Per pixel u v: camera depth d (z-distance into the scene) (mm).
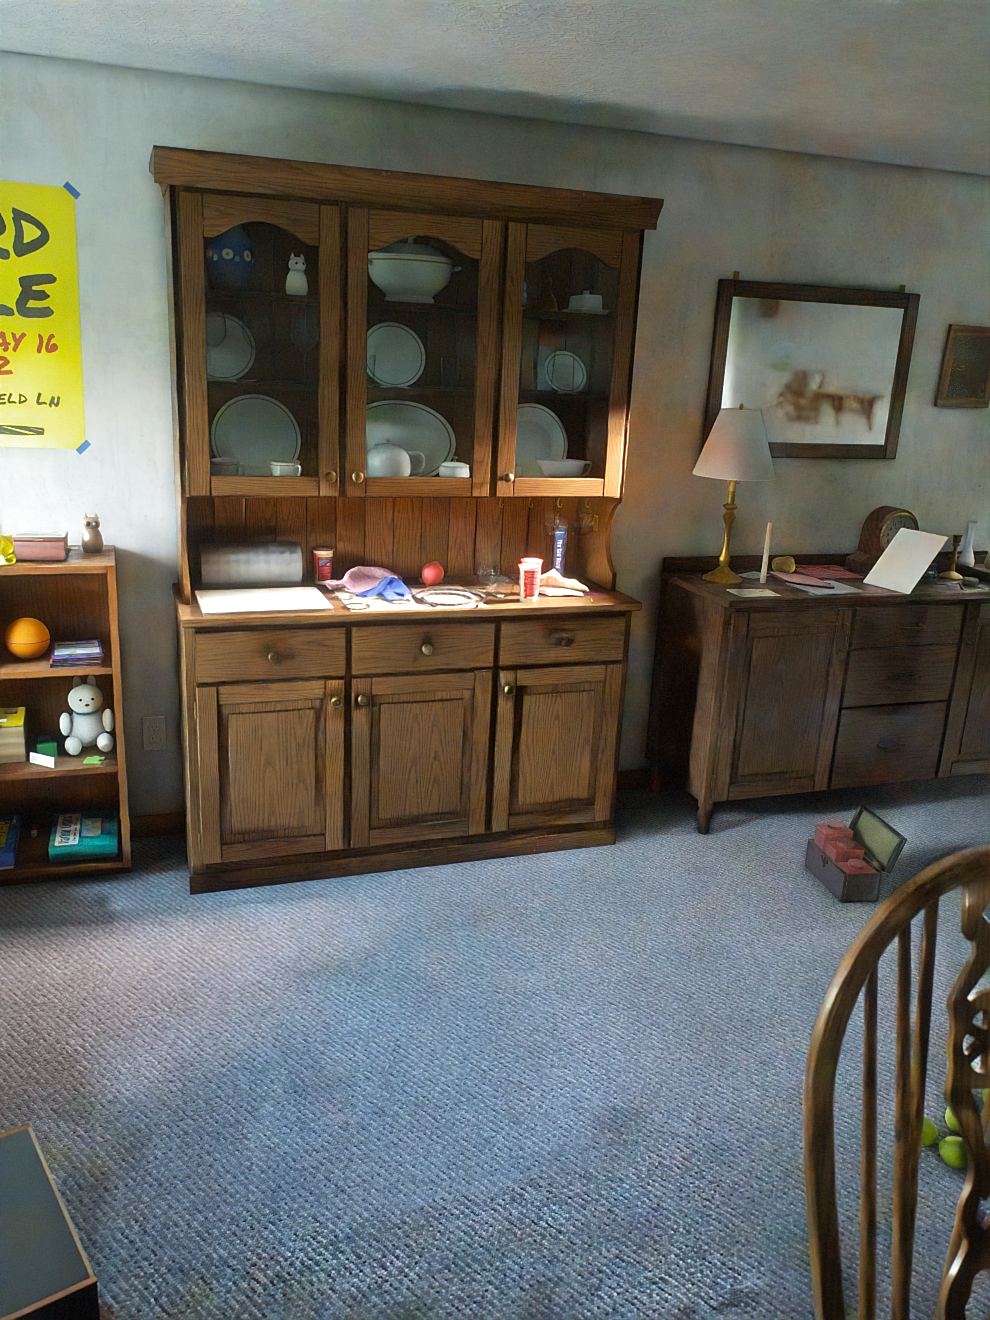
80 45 2690
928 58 2438
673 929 3092
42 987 2676
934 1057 2576
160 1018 2577
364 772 3210
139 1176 2093
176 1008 2618
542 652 3296
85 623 3234
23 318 2967
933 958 1133
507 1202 2074
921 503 4172
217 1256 1921
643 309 3566
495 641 3254
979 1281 1949
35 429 3056
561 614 3304
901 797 4127
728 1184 2147
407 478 3113
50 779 3331
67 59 2834
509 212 3009
